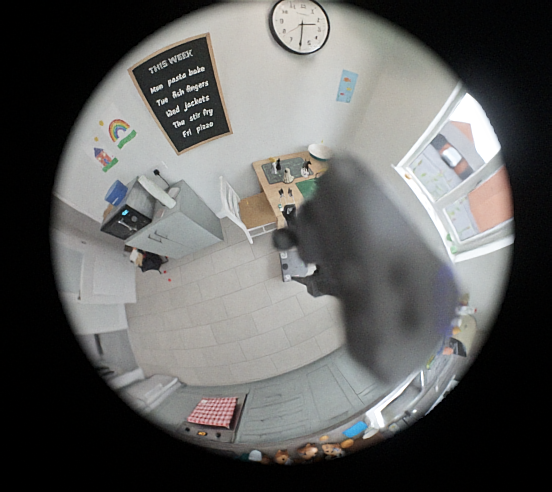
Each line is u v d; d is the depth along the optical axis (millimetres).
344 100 683
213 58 219
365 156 1155
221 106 505
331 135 1059
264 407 379
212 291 1227
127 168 431
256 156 1022
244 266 1372
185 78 250
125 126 231
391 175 943
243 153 934
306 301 1224
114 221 389
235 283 1285
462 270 349
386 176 1008
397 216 61
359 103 716
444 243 532
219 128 635
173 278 1239
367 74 422
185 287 1211
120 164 367
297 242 199
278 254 1443
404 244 53
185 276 1269
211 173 959
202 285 1245
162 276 1229
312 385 548
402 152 713
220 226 1540
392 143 763
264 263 1395
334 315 1146
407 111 449
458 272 389
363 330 50
